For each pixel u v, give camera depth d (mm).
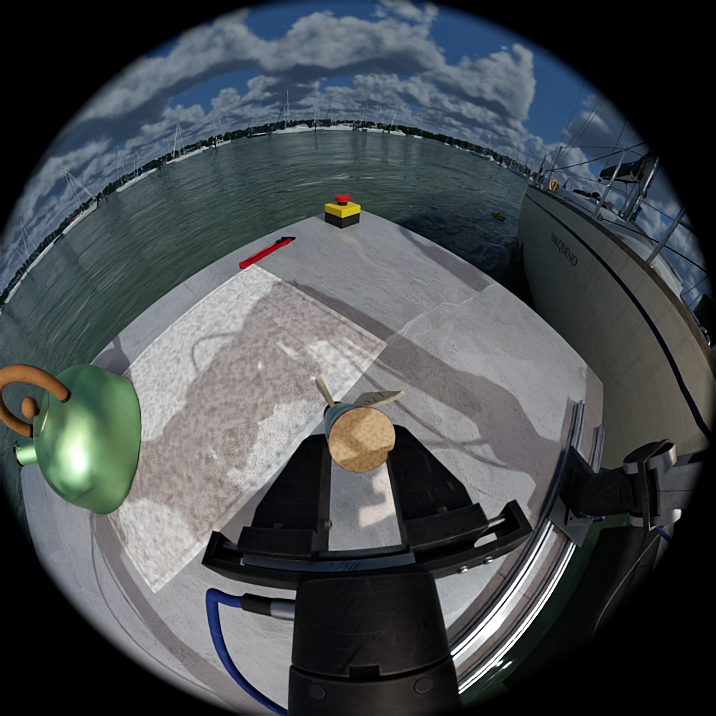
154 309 349
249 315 336
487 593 137
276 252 441
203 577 140
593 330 652
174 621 82
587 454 225
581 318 759
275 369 289
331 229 503
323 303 360
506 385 296
